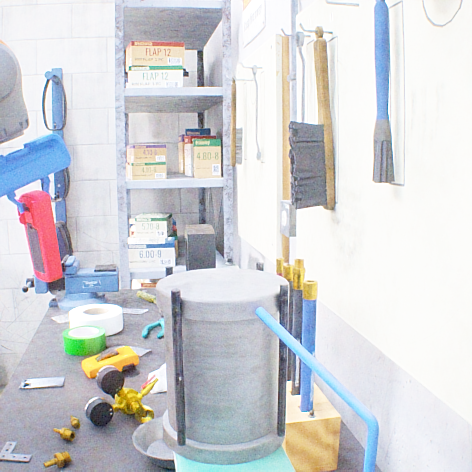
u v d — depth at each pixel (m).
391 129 0.745
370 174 0.826
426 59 0.633
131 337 1.471
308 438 0.802
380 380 0.898
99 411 0.962
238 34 2.043
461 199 0.580
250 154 1.723
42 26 2.784
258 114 1.585
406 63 0.685
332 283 1.017
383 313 0.796
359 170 0.869
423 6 0.625
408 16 0.666
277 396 0.472
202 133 2.529
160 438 0.904
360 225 0.875
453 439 0.663
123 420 0.996
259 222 1.631
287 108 1.391
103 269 1.753
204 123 2.926
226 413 0.441
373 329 0.834
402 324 0.735
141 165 2.117
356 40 0.844
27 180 0.975
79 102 2.892
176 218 3.092
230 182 2.111
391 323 0.770
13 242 2.952
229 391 0.438
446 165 0.608
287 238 1.449
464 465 0.633
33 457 0.849
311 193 0.976
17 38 2.771
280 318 0.443
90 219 3.008
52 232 0.998
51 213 0.990
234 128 1.766
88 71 2.872
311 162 0.965
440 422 0.698
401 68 0.700
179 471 0.436
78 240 3.015
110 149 2.965
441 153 0.617
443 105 0.604
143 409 0.956
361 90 0.840
